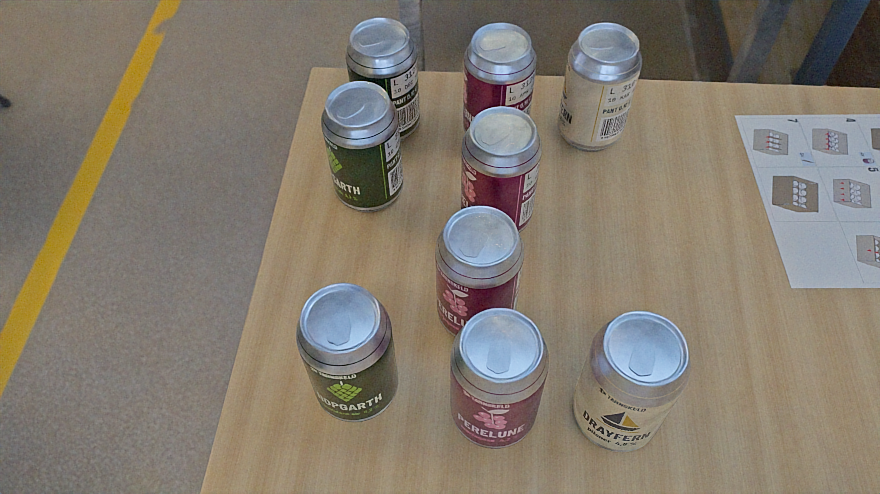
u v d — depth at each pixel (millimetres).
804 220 660
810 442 541
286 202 686
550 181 694
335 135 594
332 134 595
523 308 613
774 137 721
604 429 505
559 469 533
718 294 617
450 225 529
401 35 652
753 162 702
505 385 454
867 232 651
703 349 587
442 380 576
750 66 1340
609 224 663
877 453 535
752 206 672
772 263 635
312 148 726
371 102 602
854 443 540
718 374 574
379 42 645
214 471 537
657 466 533
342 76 787
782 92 759
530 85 657
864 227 654
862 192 678
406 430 553
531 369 455
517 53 635
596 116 666
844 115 737
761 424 550
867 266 630
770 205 671
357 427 555
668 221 664
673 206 674
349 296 493
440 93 768
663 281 626
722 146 716
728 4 1832
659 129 731
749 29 1310
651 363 458
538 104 756
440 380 576
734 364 579
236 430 556
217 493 528
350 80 671
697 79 1644
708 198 678
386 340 486
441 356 589
